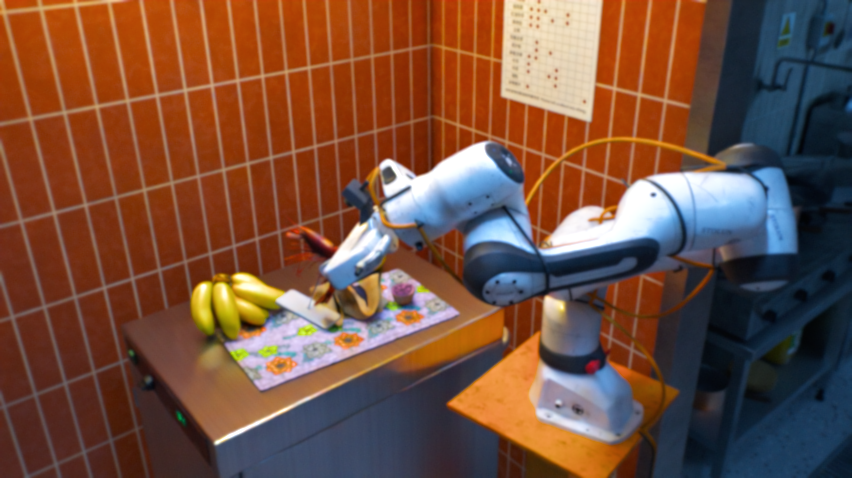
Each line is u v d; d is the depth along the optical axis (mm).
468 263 950
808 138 3821
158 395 1434
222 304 1458
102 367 1771
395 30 1990
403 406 1493
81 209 1615
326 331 1509
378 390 1429
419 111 2139
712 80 1439
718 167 1002
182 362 1426
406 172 1055
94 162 1599
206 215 1813
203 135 1739
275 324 1535
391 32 1983
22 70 1452
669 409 1793
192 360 1431
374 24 1940
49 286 1626
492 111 1971
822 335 2897
